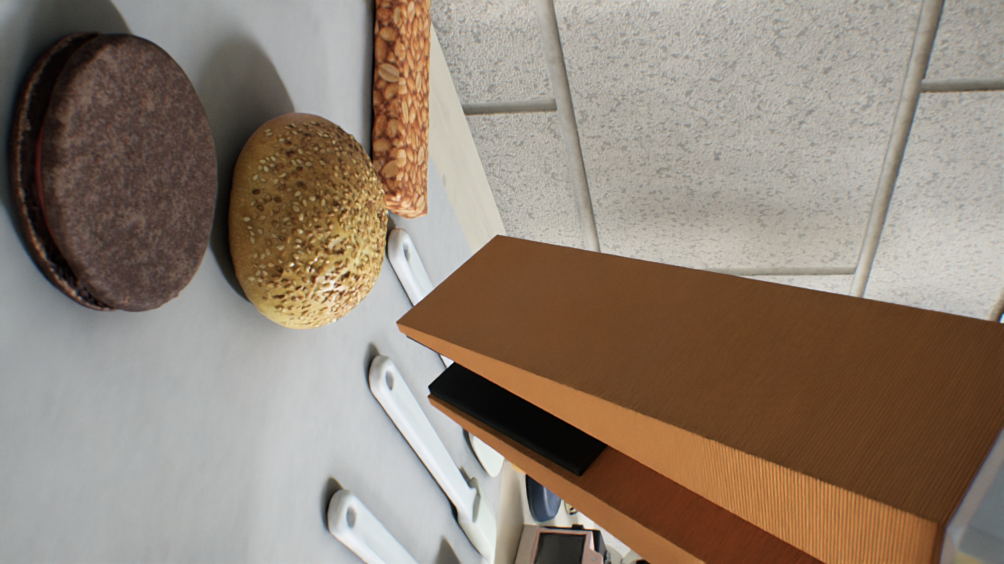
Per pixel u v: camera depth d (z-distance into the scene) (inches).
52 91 7.74
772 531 3.84
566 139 23.25
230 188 11.00
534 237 27.30
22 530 7.58
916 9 18.39
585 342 4.53
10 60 7.39
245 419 11.34
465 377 5.70
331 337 13.88
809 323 4.07
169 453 9.75
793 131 22.03
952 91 20.32
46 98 7.67
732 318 4.28
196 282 10.27
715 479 3.90
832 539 3.56
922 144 21.96
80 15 8.32
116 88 8.01
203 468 10.40
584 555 26.90
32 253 7.75
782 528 3.77
